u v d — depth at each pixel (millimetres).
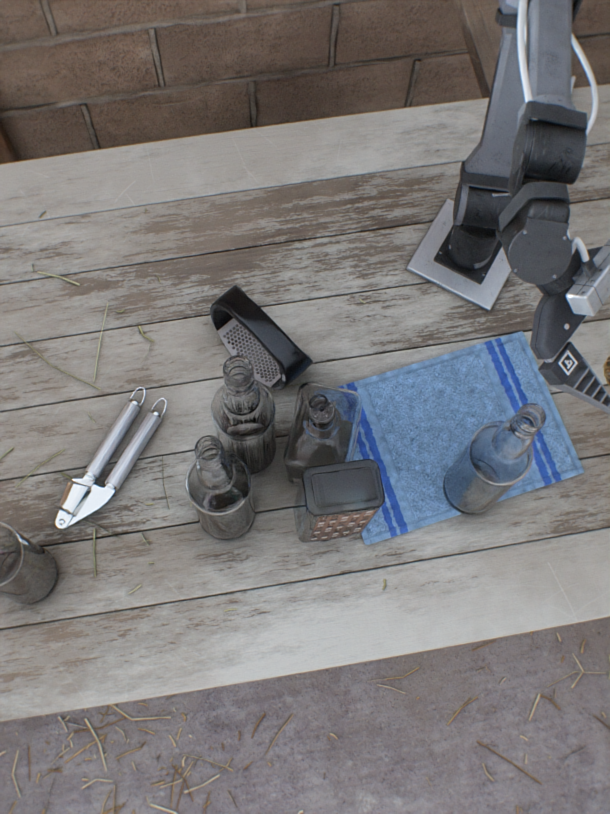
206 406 1141
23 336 1173
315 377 1156
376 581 1066
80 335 1174
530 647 1804
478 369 1156
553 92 799
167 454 1124
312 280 1203
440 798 1705
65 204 1241
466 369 1156
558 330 832
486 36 1399
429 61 2012
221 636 1043
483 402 1141
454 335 1177
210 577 1068
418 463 1113
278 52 1904
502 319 1185
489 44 1393
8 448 1121
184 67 1899
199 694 1770
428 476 1107
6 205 1241
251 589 1064
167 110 2028
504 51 984
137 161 1266
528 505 1099
